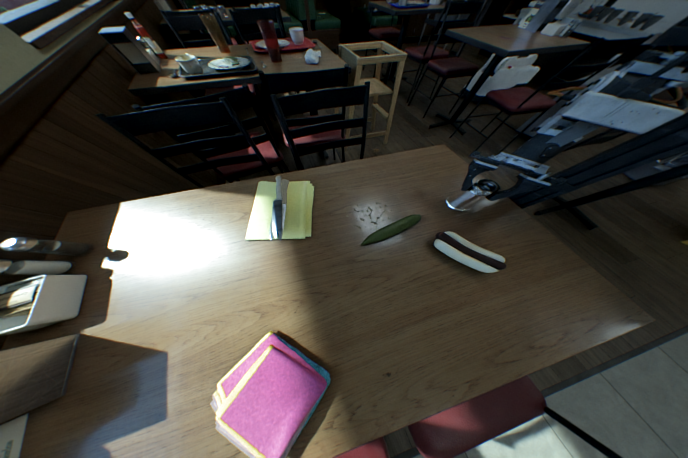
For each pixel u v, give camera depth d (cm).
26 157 40.5
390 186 43.5
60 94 52.0
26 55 48.7
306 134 63.7
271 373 22.8
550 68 227.4
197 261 33.2
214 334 27.0
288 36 256.9
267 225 36.4
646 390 75.3
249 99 56.7
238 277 31.6
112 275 31.8
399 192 42.5
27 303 25.3
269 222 36.8
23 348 22.2
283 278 31.6
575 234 115.5
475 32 118.5
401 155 49.9
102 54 73.8
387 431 21.7
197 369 24.8
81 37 66.1
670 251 109.3
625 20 140.4
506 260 33.5
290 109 54.3
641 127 17.0
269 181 44.3
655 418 70.9
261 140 74.7
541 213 120.5
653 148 25.7
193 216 38.6
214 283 31.1
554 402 73.3
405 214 39.1
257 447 19.5
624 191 97.7
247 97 55.9
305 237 36.0
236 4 264.1
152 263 33.0
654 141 25.2
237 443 20.0
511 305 29.3
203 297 29.9
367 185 43.7
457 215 39.0
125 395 23.4
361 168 47.0
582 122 19.8
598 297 30.0
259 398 21.6
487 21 311.1
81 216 38.6
